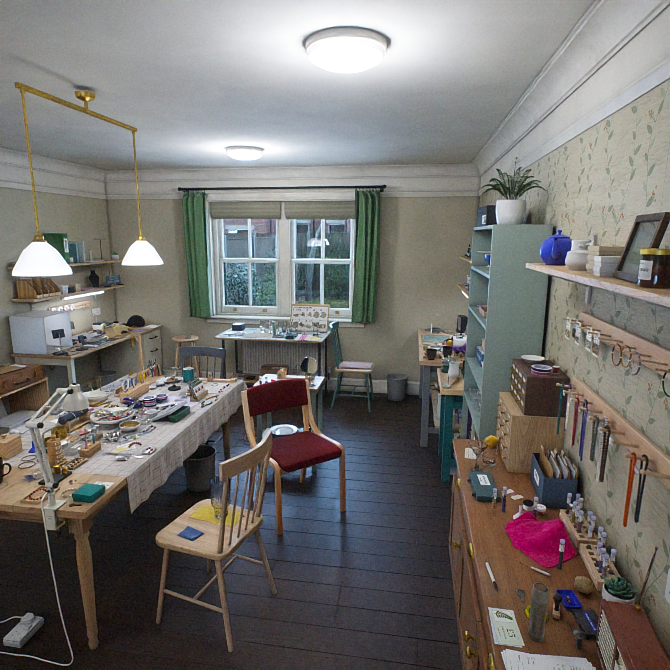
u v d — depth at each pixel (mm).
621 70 1698
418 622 2410
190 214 5702
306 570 2783
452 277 5556
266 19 1772
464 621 1992
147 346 5905
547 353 2483
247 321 6034
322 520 3273
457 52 2083
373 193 5323
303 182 5613
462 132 3681
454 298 5598
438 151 4505
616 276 1344
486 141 4025
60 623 2397
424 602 2543
